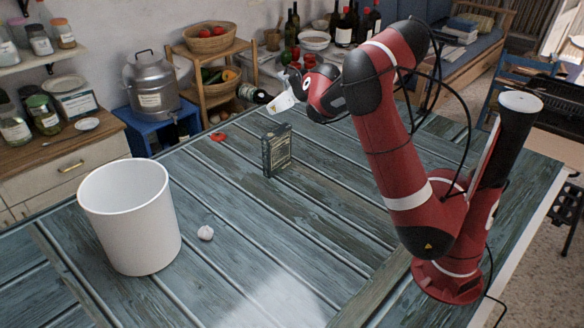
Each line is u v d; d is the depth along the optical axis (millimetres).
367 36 2730
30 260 1203
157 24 2176
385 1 3545
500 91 3038
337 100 1029
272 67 2533
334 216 1364
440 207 846
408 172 779
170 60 2303
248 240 1273
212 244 1257
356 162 1611
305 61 2480
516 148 837
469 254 1032
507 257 1239
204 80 2428
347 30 2724
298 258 1218
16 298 1101
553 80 2263
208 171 1550
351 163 1605
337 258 1221
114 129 1832
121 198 1211
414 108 1976
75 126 1793
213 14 2422
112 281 1144
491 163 873
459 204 902
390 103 736
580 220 2590
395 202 813
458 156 1655
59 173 1753
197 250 1237
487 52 4135
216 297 1107
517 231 1327
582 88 2185
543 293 2148
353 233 1304
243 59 2626
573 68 3485
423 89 3211
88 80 2029
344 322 1056
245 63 2616
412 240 847
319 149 1680
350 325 1049
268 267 1190
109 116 1911
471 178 936
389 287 1144
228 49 2272
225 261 1205
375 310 1085
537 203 1438
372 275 1176
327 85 1181
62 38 1663
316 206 1402
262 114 1903
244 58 2628
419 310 1088
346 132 1788
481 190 847
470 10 5068
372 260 1217
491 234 1314
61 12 1806
